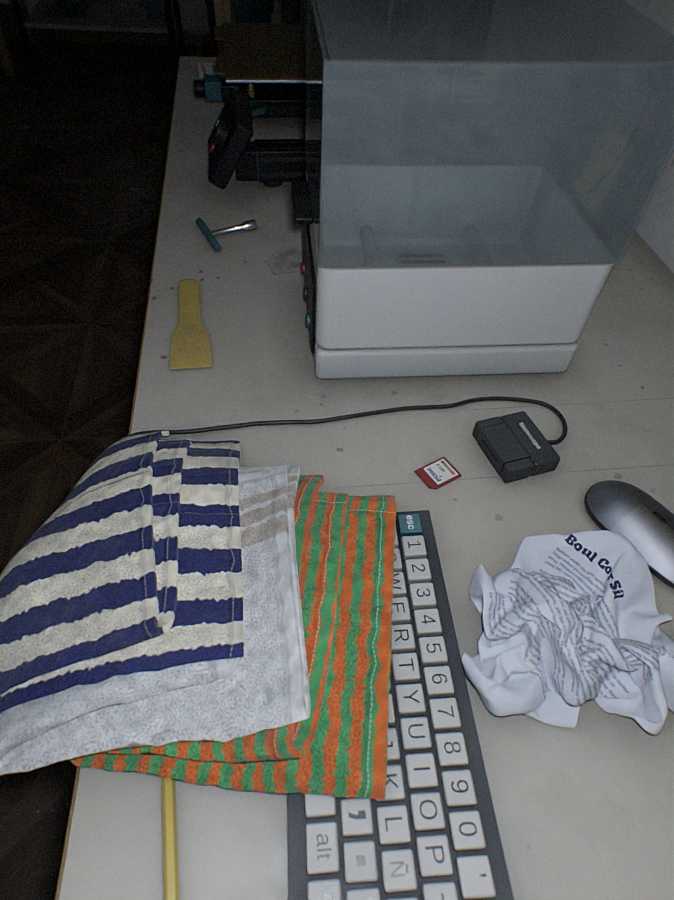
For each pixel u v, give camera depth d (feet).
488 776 1.143
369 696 1.138
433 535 1.434
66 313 6.022
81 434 4.963
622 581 1.330
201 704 1.108
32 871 3.044
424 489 1.592
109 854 1.041
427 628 1.255
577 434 1.753
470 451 1.690
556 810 1.113
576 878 1.049
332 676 1.159
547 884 1.041
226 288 2.166
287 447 1.670
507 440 1.644
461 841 1.012
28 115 9.129
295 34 2.976
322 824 1.029
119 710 1.094
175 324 2.014
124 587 1.194
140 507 1.330
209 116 3.186
